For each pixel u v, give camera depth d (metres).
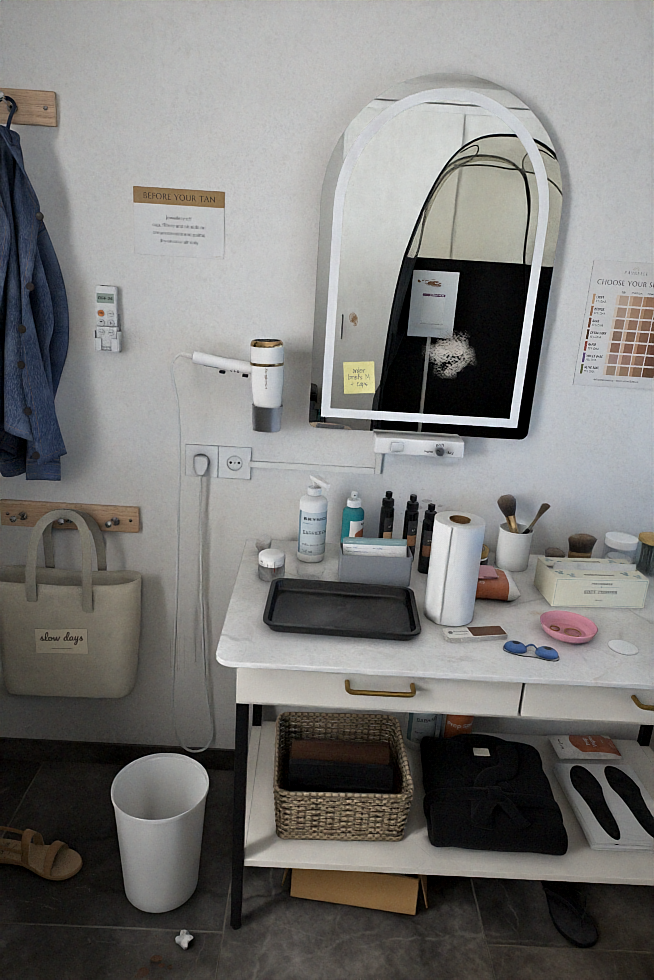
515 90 1.571
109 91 1.572
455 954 1.595
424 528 1.698
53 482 1.850
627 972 1.577
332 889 1.673
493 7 1.522
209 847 1.838
